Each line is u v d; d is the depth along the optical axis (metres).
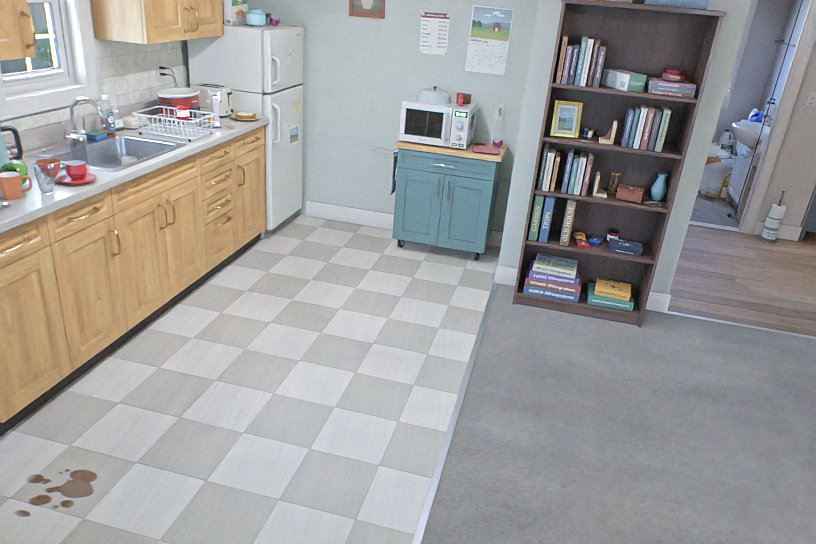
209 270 3.923
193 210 3.640
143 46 3.871
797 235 5.606
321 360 3.307
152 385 3.002
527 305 4.061
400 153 4.405
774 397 3.322
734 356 3.680
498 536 2.338
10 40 2.587
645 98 3.647
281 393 3.024
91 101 3.179
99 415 2.778
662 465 2.767
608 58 3.613
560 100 3.620
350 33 4.593
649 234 3.943
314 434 2.775
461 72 4.507
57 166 2.784
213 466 2.550
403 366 3.317
